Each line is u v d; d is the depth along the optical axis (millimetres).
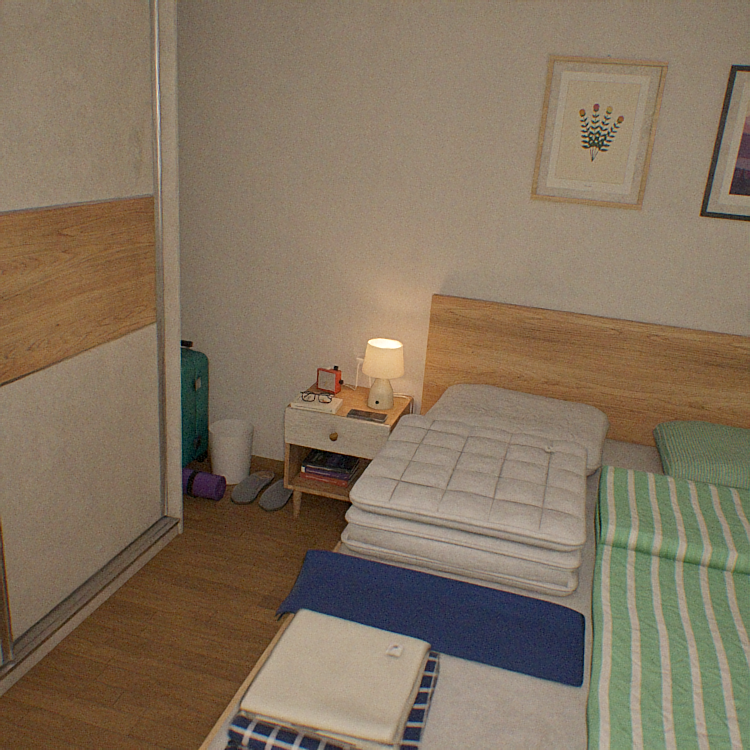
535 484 1997
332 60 2866
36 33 1874
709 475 2334
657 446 2648
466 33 2704
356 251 3062
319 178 3016
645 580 1831
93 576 2497
